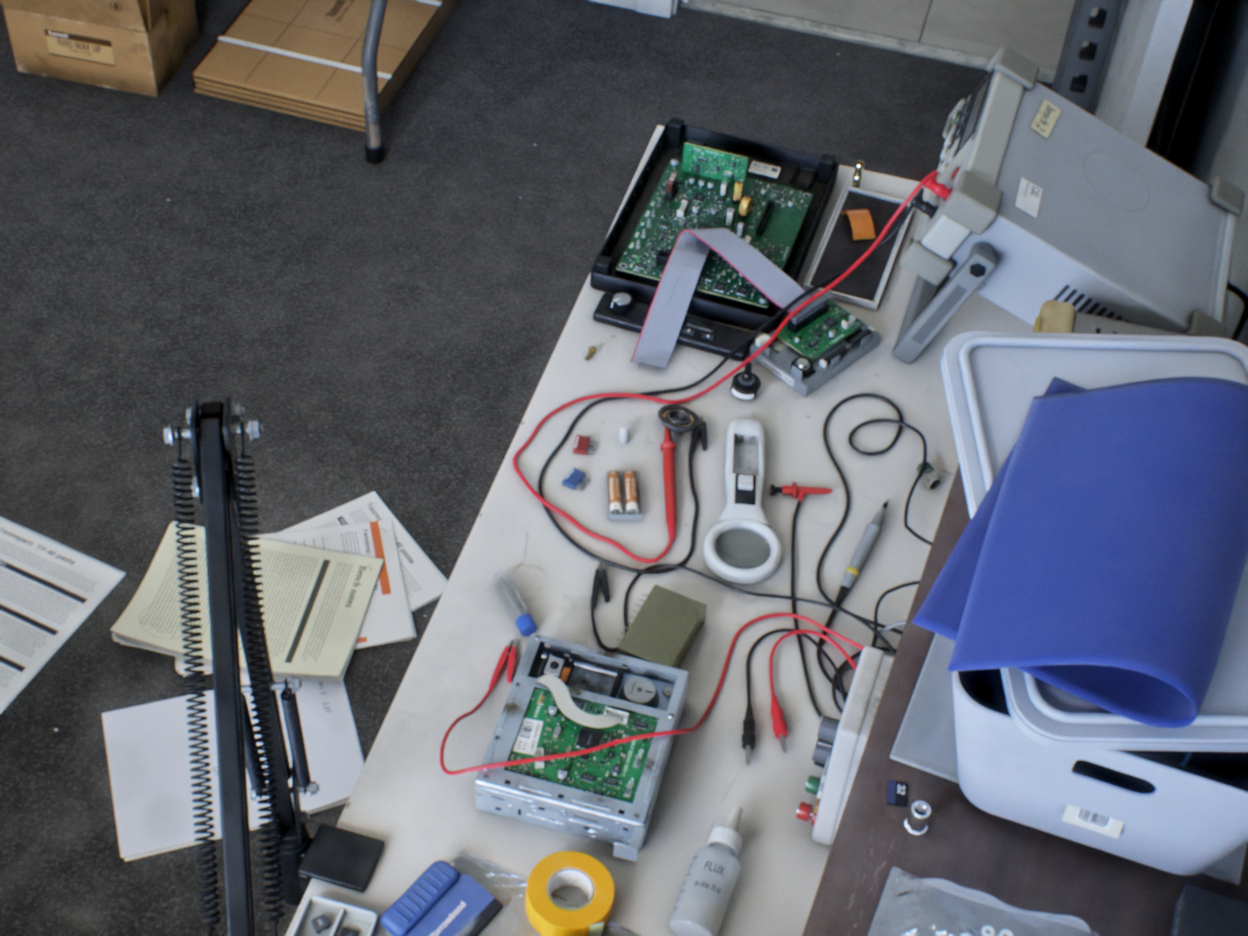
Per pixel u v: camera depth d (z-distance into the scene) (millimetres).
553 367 1633
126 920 2042
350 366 2668
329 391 2630
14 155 2961
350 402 2617
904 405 1624
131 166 2958
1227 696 898
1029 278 1582
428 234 2881
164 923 2042
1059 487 956
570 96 3153
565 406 1596
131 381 2622
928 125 3151
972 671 966
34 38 3055
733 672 1411
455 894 1255
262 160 2986
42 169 2940
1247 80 2217
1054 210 1584
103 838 2111
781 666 1418
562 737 1319
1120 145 1683
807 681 1405
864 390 1634
